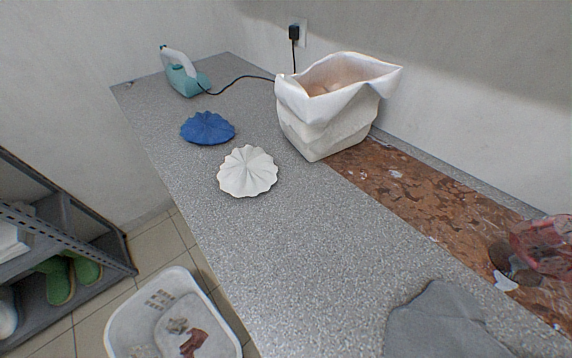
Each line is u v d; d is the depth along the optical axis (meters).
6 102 0.767
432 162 0.543
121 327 0.915
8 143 0.832
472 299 0.332
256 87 0.853
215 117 0.662
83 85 0.871
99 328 1.091
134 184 1.279
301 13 0.659
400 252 0.394
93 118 0.958
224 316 1.104
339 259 0.390
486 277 0.360
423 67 0.477
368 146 0.591
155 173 1.325
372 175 0.520
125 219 1.385
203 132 0.612
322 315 0.334
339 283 0.363
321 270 0.379
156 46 0.949
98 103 0.938
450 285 0.334
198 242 0.423
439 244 0.400
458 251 0.390
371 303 0.342
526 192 0.447
